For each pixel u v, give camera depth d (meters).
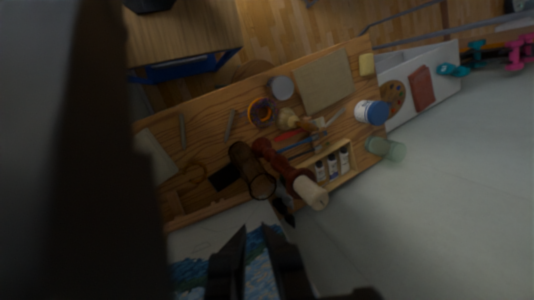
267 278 0.306
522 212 0.392
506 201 0.424
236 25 0.464
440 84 0.924
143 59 0.417
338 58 0.563
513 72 0.968
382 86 0.806
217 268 0.113
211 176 0.510
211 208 0.441
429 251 0.392
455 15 1.785
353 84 0.592
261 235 0.378
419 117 0.902
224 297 0.098
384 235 0.459
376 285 0.373
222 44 0.461
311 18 1.346
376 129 0.673
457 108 0.853
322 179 0.608
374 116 0.567
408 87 0.859
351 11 1.434
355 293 0.088
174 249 0.383
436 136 0.729
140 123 0.452
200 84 1.196
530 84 0.813
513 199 0.422
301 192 0.302
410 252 0.404
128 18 0.398
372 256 0.425
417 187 0.550
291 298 0.091
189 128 0.487
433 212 0.465
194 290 0.309
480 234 0.385
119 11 0.059
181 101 1.178
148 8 0.398
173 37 0.428
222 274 0.111
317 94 0.559
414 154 0.683
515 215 0.392
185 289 0.313
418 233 0.434
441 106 0.920
